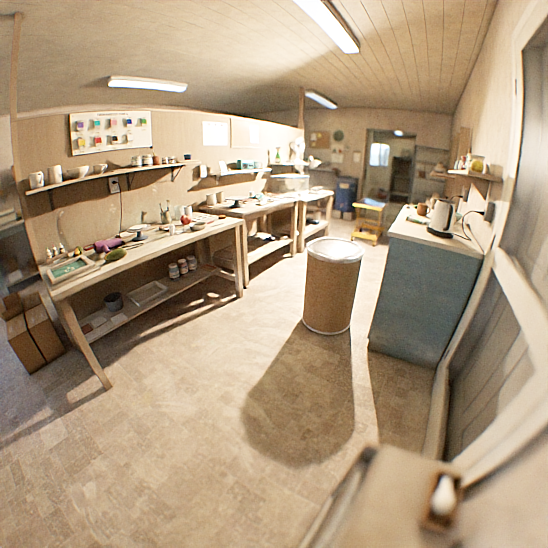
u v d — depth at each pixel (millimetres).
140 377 1382
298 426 1164
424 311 1377
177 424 1122
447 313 1295
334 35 1417
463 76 1739
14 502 409
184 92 3259
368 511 371
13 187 2112
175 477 850
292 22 1361
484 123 1274
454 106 2894
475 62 1342
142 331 1797
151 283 1978
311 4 998
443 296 1277
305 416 1221
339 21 1235
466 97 1978
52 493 560
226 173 2297
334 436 1102
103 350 1548
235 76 2737
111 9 787
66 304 958
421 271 1305
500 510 243
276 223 3667
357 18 1203
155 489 773
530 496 193
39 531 362
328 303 1736
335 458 988
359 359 1615
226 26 1388
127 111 1386
